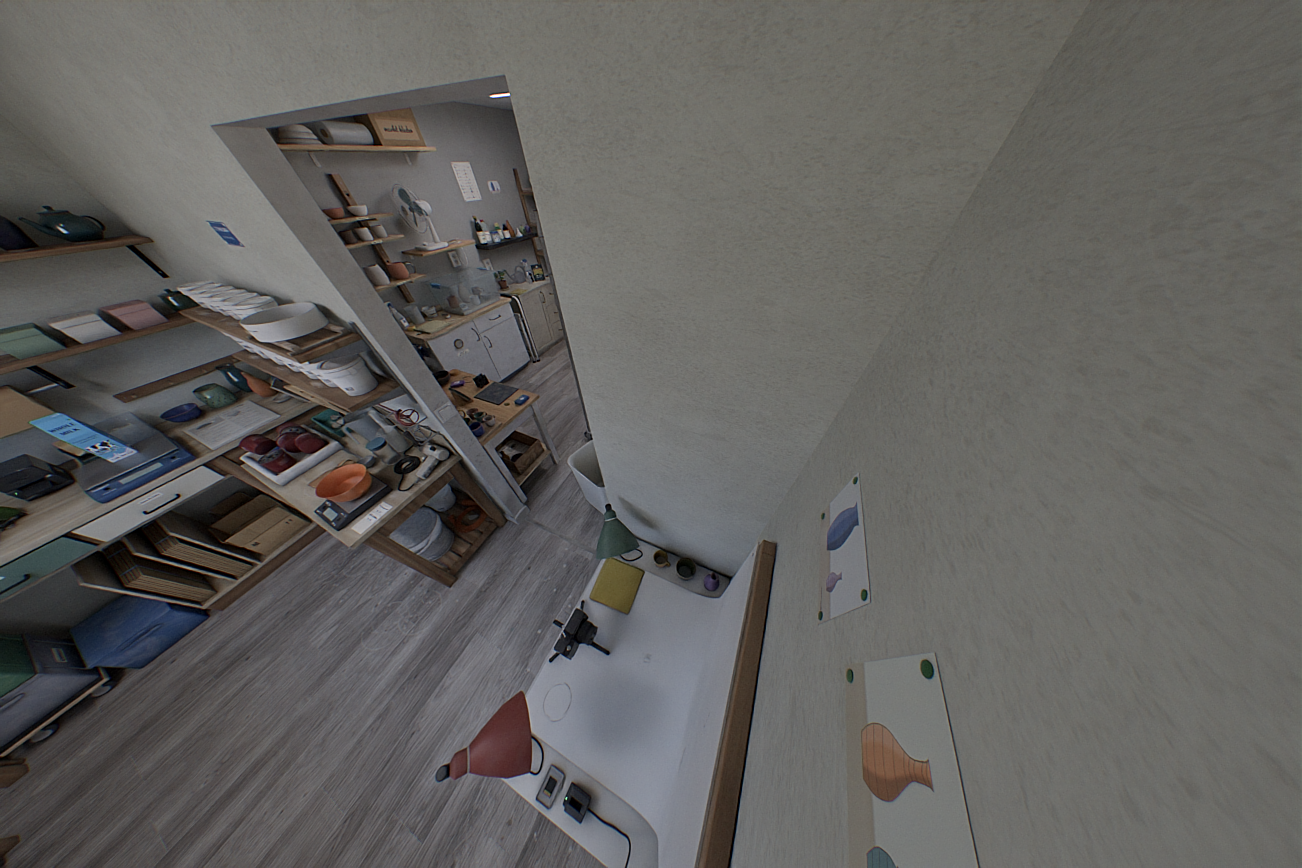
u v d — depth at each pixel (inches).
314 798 44.67
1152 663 3.17
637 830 26.39
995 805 4.15
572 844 41.95
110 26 20.64
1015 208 7.60
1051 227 6.30
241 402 66.63
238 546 68.35
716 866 11.97
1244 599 2.73
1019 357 6.20
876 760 6.53
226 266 44.17
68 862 39.53
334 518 47.36
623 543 35.54
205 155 26.76
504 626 62.98
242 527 68.77
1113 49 5.94
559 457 99.37
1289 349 2.89
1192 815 2.63
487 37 12.43
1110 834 3.06
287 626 62.16
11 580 40.44
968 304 8.46
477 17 12.09
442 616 64.20
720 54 10.15
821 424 19.14
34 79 30.31
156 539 56.50
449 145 96.49
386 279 86.17
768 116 10.74
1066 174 6.28
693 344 19.08
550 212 16.86
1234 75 3.91
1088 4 6.97
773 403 19.61
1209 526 3.08
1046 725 3.90
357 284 35.71
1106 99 5.80
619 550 34.91
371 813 43.73
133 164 34.15
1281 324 2.98
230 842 41.31
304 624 62.51
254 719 51.21
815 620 12.07
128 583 51.90
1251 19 3.88
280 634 61.03
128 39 20.79
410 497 52.27
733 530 33.69
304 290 38.01
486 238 114.97
